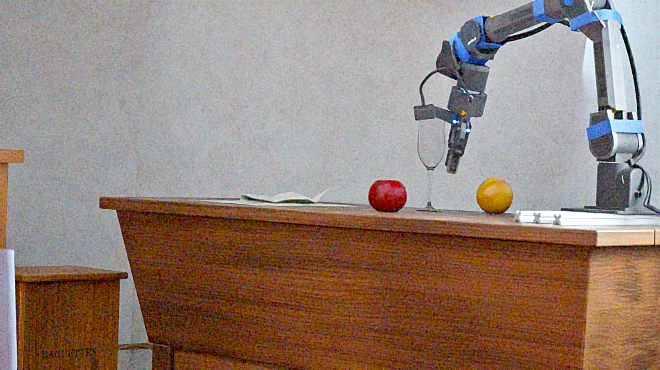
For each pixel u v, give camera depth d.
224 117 4.232
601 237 2.653
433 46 3.696
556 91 3.438
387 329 3.075
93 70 4.391
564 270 2.733
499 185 3.255
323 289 3.186
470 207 3.610
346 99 3.901
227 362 3.464
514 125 3.520
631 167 2.958
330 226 3.149
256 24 4.144
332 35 3.939
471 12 3.614
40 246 4.292
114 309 3.804
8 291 0.309
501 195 3.248
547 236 2.719
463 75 3.242
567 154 3.414
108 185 4.440
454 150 3.241
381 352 3.099
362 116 3.861
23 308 3.641
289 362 3.304
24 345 3.647
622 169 2.942
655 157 3.253
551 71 3.448
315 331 3.227
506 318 2.849
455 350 2.955
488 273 2.860
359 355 3.146
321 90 3.965
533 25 3.155
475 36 3.209
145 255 3.595
